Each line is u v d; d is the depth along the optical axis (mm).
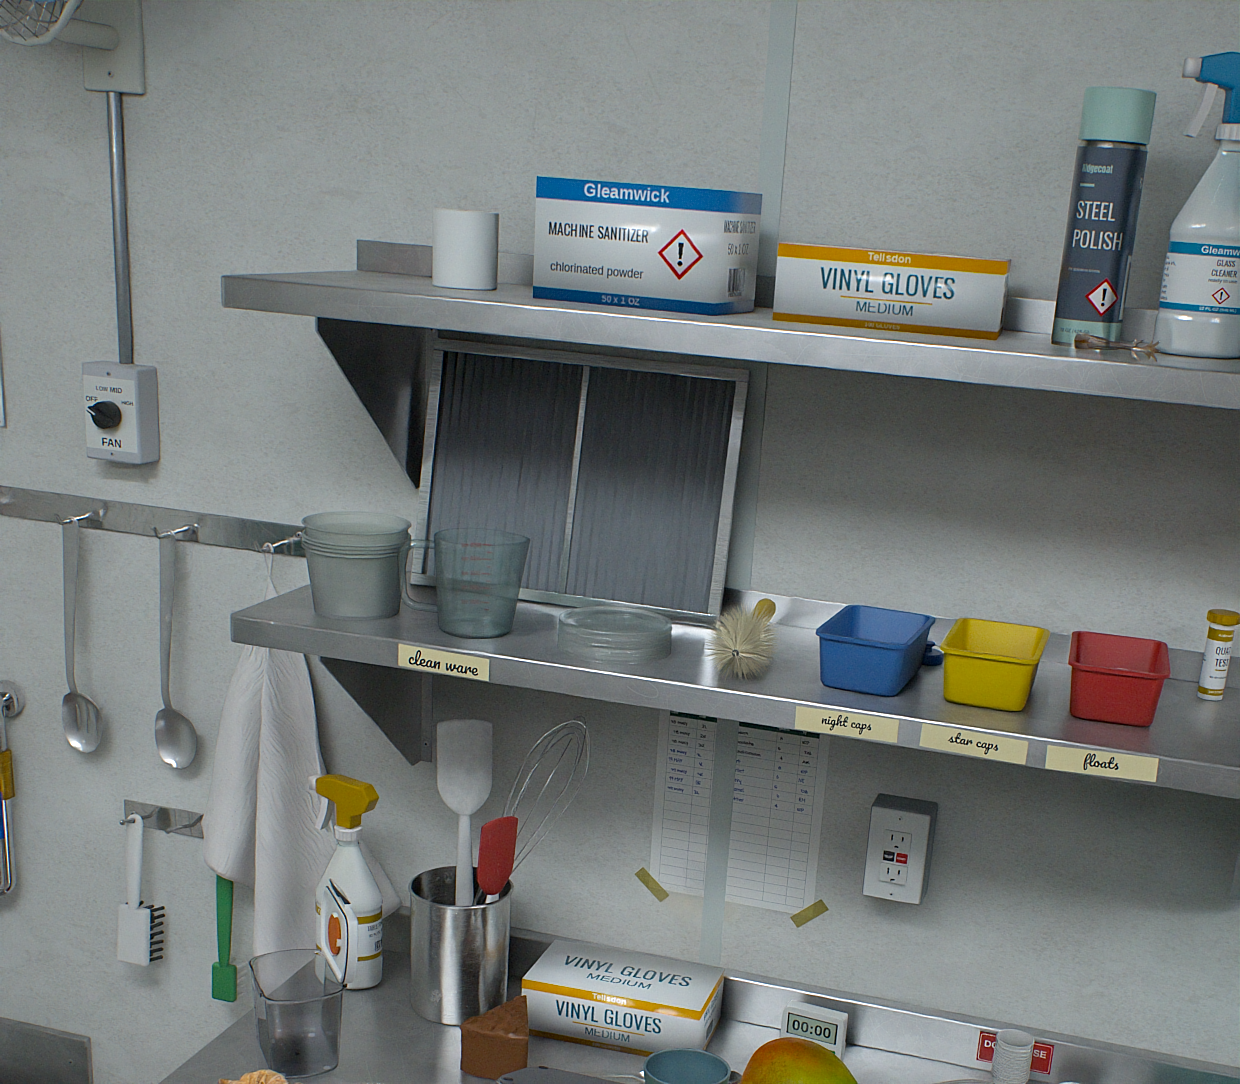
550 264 1679
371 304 1640
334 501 2052
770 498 1895
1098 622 1834
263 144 1936
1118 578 1813
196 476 2095
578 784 2077
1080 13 1655
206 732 2209
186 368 2053
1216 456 1746
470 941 1979
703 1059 1763
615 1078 1926
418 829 2162
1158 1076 1947
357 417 2009
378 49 1864
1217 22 1624
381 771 2151
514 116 1844
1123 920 1931
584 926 2137
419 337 1933
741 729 1991
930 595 1878
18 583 2221
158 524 2126
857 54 1725
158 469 2108
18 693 2266
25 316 2094
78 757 2281
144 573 2161
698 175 1808
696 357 1870
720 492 1876
